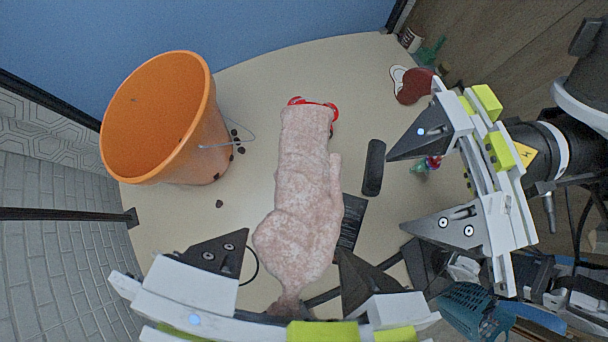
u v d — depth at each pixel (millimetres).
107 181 1006
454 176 541
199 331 51
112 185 1054
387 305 88
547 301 127
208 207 489
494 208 88
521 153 83
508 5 381
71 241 553
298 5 439
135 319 717
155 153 408
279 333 62
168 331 50
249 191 503
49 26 139
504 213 84
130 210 457
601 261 303
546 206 85
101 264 691
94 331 445
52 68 193
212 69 550
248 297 446
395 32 1028
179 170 290
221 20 388
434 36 858
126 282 58
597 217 310
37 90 192
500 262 83
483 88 116
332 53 608
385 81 595
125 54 304
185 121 484
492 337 715
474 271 275
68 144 575
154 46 343
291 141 190
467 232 97
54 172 553
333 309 449
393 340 75
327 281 466
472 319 753
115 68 315
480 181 111
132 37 279
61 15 141
